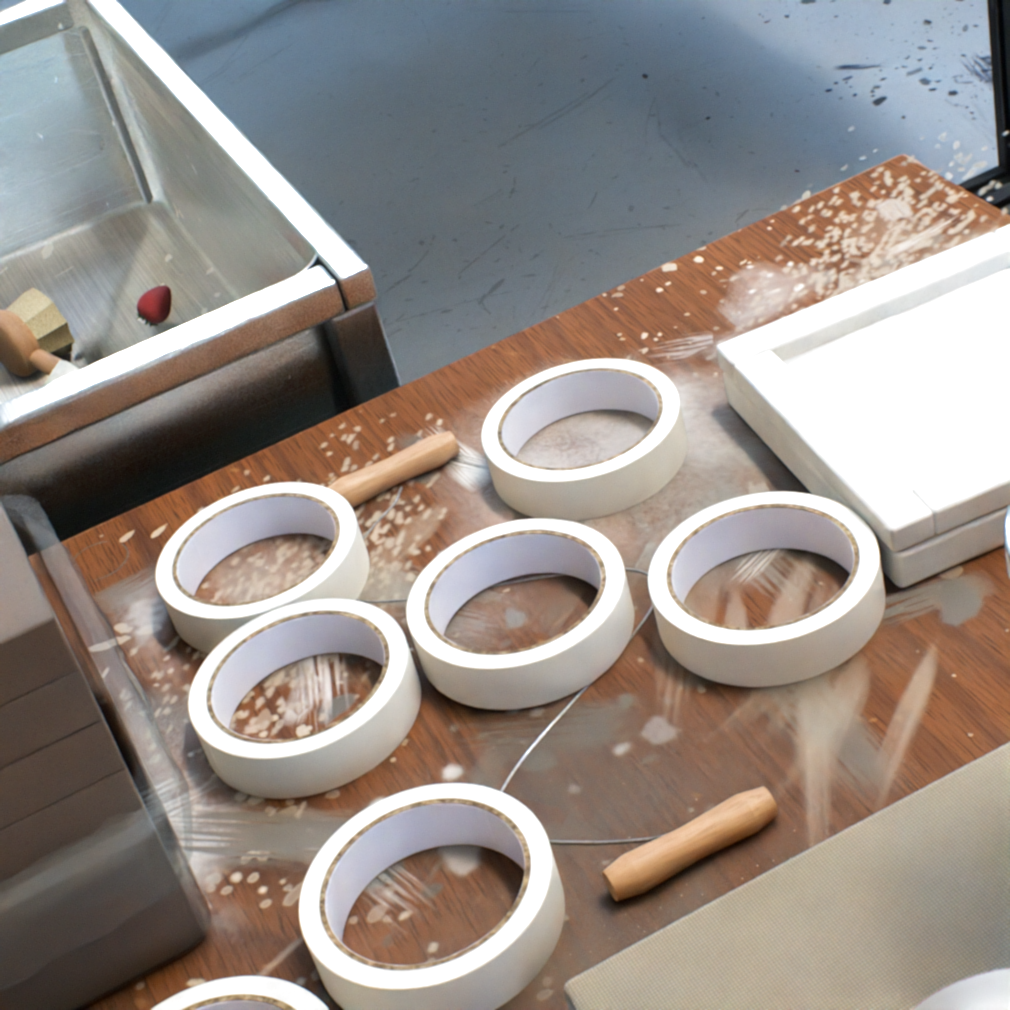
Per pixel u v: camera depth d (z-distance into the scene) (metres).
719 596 0.865
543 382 0.982
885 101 2.825
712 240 2.643
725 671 0.816
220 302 1.414
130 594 0.964
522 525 0.894
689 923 0.691
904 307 0.957
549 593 0.893
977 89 2.790
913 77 2.860
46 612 0.681
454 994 0.708
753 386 0.922
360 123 3.159
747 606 0.856
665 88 3.013
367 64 3.325
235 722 0.873
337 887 0.760
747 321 1.027
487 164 2.955
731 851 0.752
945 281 0.957
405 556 0.938
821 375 0.932
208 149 1.252
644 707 0.822
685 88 2.998
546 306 2.609
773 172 2.744
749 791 0.754
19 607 0.687
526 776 0.806
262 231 1.224
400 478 0.977
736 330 1.022
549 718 0.830
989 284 0.959
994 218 1.049
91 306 1.452
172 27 3.635
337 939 0.730
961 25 2.947
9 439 1.020
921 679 0.799
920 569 0.837
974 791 0.709
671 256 2.635
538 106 3.064
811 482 0.895
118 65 1.471
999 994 0.564
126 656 0.927
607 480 0.915
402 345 2.615
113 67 1.484
